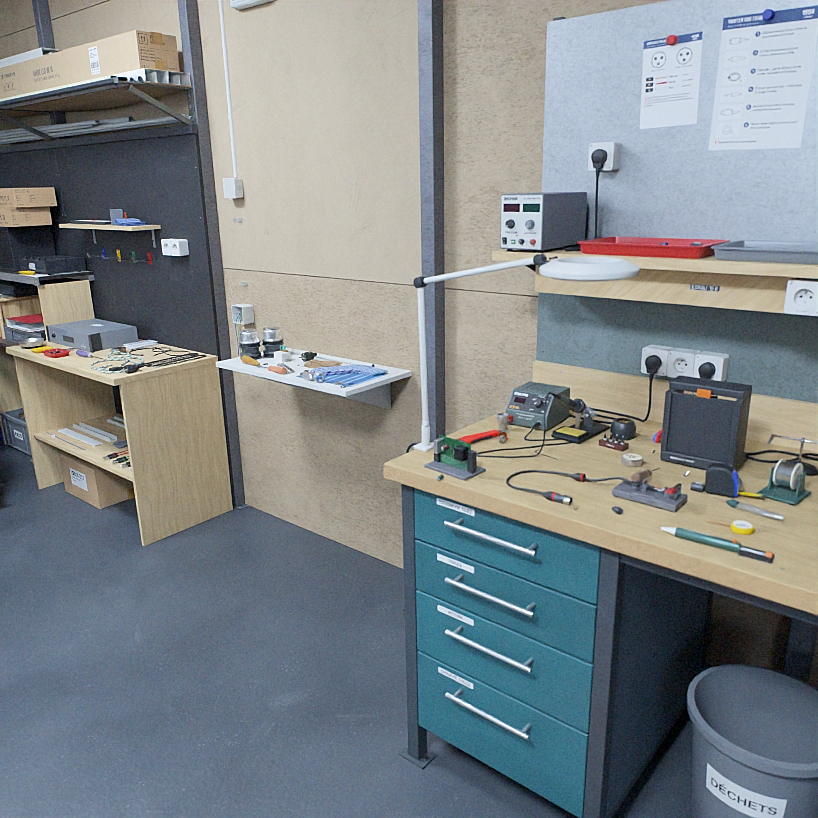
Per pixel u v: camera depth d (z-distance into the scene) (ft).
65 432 12.718
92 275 13.136
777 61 5.474
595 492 5.237
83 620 9.015
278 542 10.892
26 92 11.870
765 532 4.594
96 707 7.490
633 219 6.476
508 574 5.434
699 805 5.664
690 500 5.074
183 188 10.772
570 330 7.149
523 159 7.360
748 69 5.610
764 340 6.012
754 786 5.140
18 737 7.100
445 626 6.005
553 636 5.290
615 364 6.927
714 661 7.340
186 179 10.671
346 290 9.447
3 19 13.546
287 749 6.876
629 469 5.641
